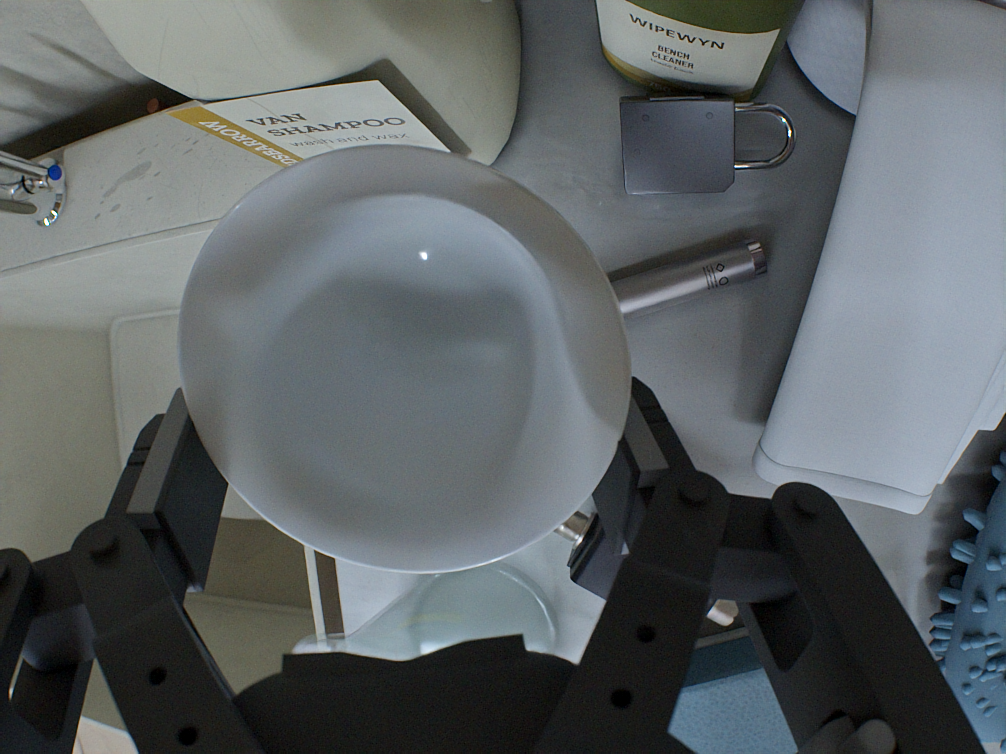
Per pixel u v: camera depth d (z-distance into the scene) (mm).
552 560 356
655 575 74
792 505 90
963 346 222
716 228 324
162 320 814
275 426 119
